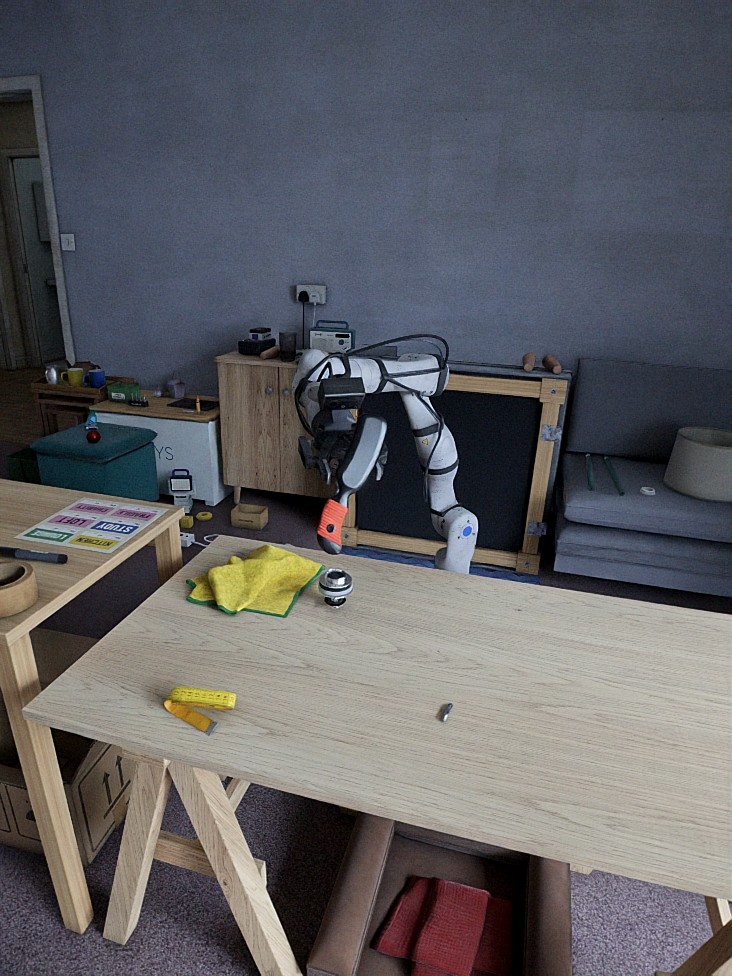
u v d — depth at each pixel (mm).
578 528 2255
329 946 1036
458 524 1524
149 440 2925
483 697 904
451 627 1070
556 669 969
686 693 920
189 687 850
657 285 2624
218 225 3059
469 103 2573
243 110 2830
